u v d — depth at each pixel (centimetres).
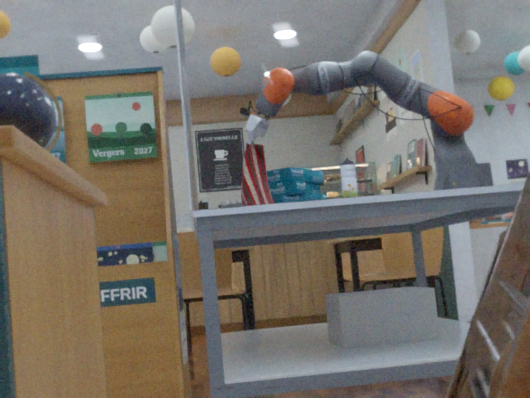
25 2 595.1
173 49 752.8
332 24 719.2
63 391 134.3
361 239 513.9
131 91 336.6
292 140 972.2
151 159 334.7
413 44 599.4
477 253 558.7
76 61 763.6
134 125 333.1
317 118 977.0
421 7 570.4
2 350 102.4
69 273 149.1
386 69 311.7
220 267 438.0
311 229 391.2
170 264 297.8
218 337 236.7
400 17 630.2
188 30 546.5
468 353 159.6
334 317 309.4
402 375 240.7
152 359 294.3
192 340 665.2
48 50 720.2
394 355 258.7
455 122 311.5
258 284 720.4
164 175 311.6
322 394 330.1
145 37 631.0
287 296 721.5
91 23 656.5
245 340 364.6
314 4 659.4
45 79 333.6
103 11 630.2
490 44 839.8
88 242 175.3
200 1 627.4
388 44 676.8
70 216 155.3
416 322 297.9
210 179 959.0
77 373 148.7
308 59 834.0
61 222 145.4
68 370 140.2
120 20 655.6
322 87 315.3
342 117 910.8
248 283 499.7
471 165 314.4
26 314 112.8
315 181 354.2
